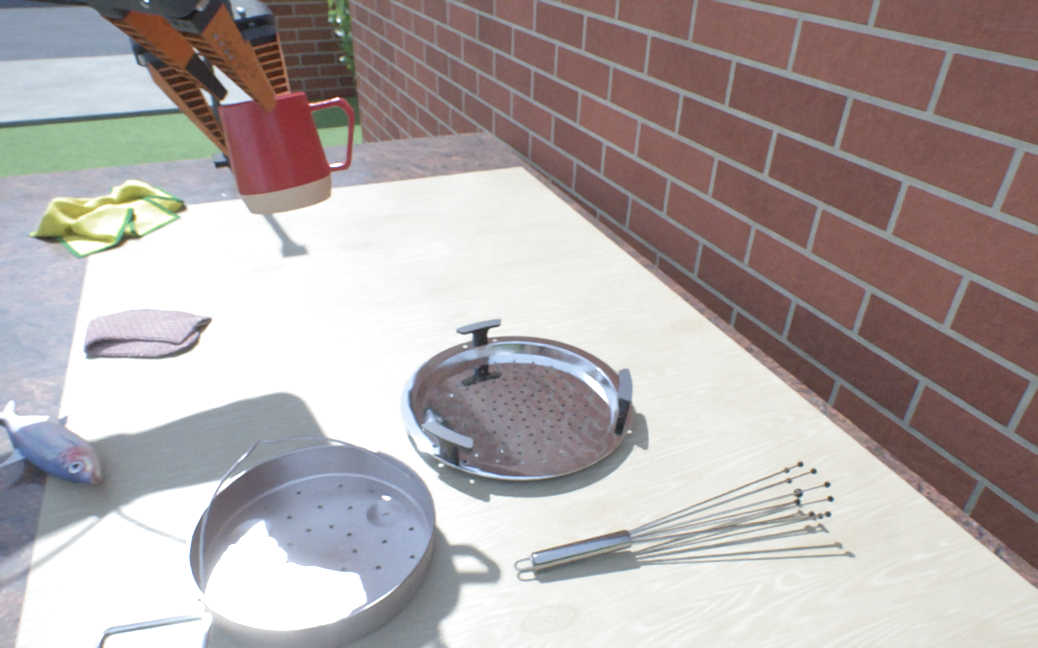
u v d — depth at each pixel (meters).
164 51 0.578
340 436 0.812
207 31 0.508
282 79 0.719
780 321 1.096
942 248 0.830
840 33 0.891
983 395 0.823
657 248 1.352
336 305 1.061
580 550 0.659
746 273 1.143
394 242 1.251
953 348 0.845
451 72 2.124
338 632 0.574
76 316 1.014
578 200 1.590
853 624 0.623
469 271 1.167
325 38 4.534
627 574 0.661
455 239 1.269
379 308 1.057
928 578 0.667
